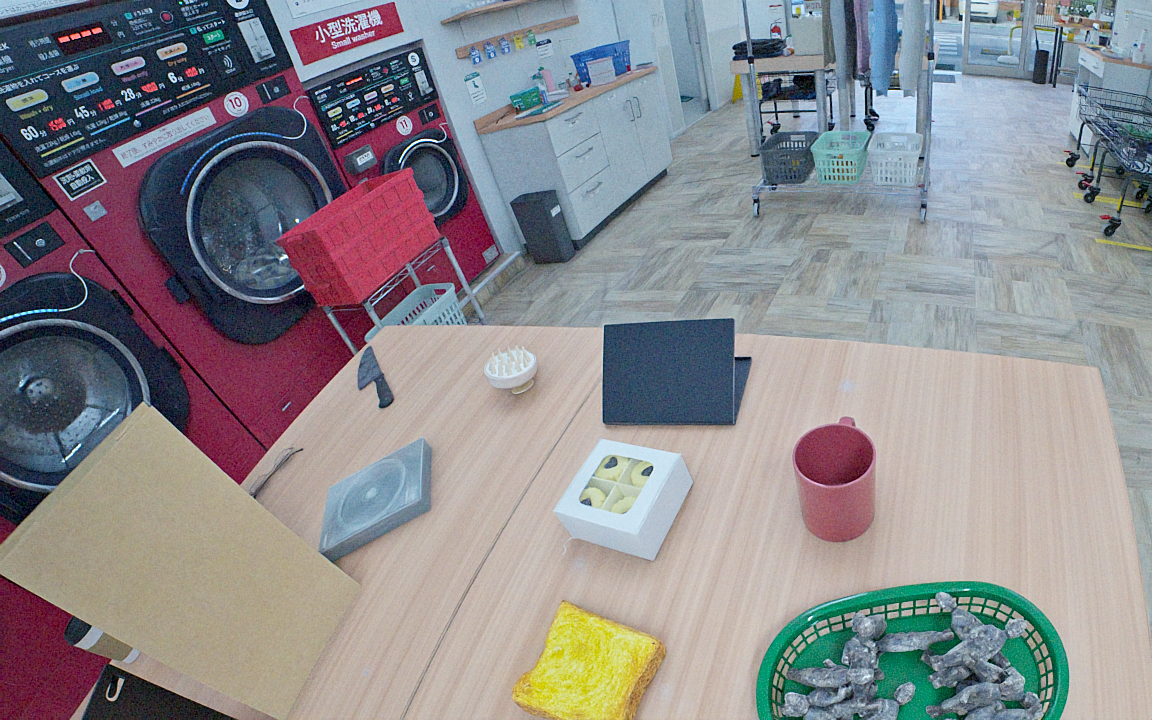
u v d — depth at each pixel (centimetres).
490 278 250.8
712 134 442.8
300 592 41.5
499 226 263.8
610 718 39.3
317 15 119.8
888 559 52.2
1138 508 144.3
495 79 229.1
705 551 53.6
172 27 71.1
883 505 56.8
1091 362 191.1
